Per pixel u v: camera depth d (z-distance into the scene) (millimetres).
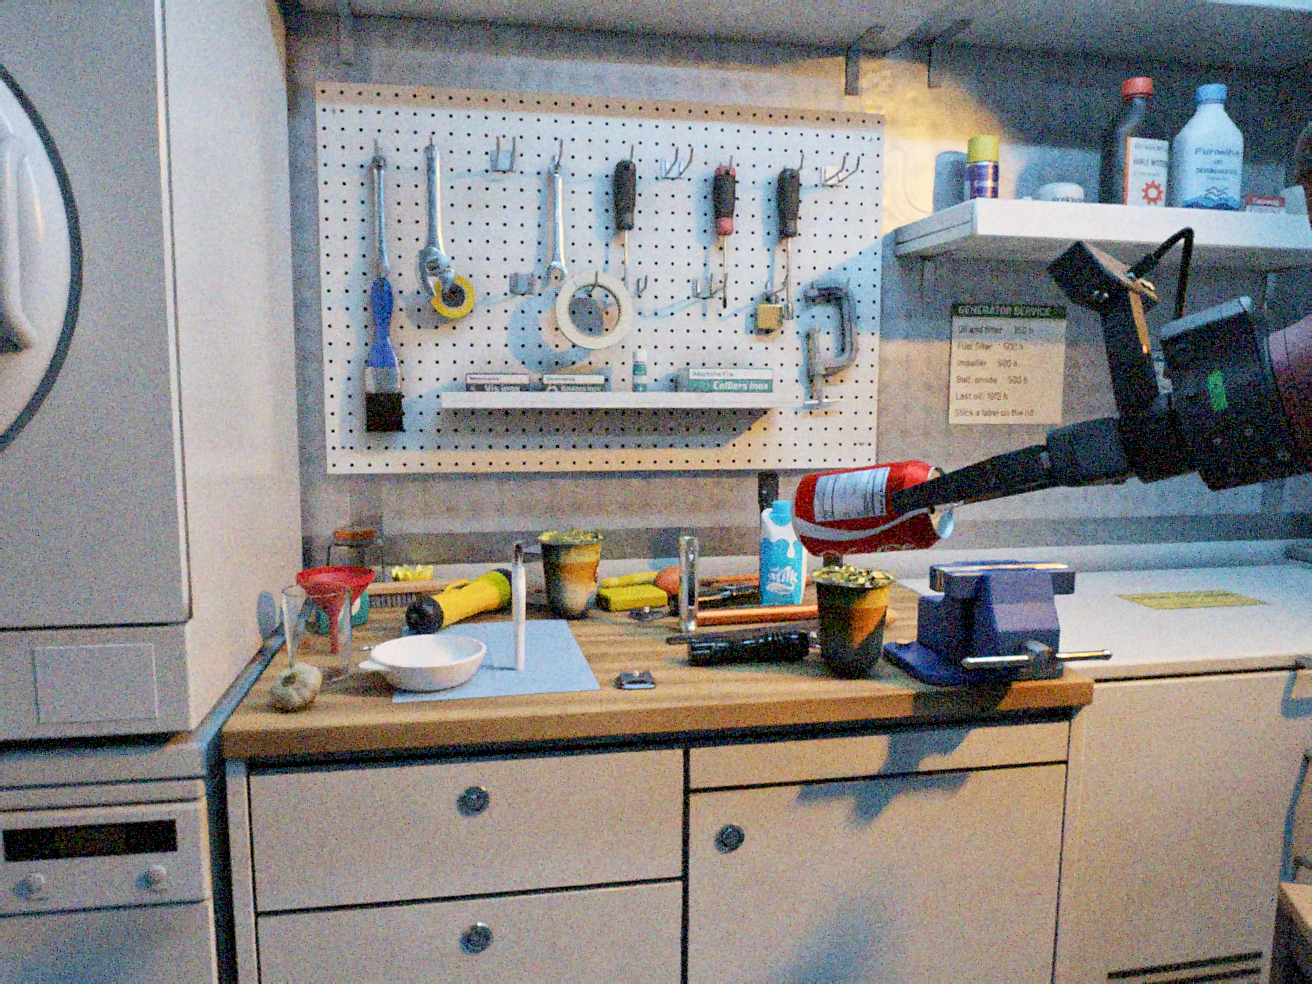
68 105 782
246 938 909
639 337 1468
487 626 1240
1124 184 1418
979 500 700
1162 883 1165
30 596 821
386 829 921
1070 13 1389
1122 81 1588
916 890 1035
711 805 980
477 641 1041
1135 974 1172
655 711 944
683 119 1441
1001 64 1546
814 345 1499
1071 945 1152
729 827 984
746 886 998
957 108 1541
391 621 1266
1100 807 1136
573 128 1414
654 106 1431
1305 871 1204
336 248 1374
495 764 934
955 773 1030
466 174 1394
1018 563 1030
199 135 904
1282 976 907
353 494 1440
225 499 984
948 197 1556
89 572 827
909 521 668
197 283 894
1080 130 1584
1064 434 574
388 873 927
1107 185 1433
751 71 1475
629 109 1425
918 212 1550
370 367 1375
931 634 1089
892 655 1087
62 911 878
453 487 1466
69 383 807
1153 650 1164
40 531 816
